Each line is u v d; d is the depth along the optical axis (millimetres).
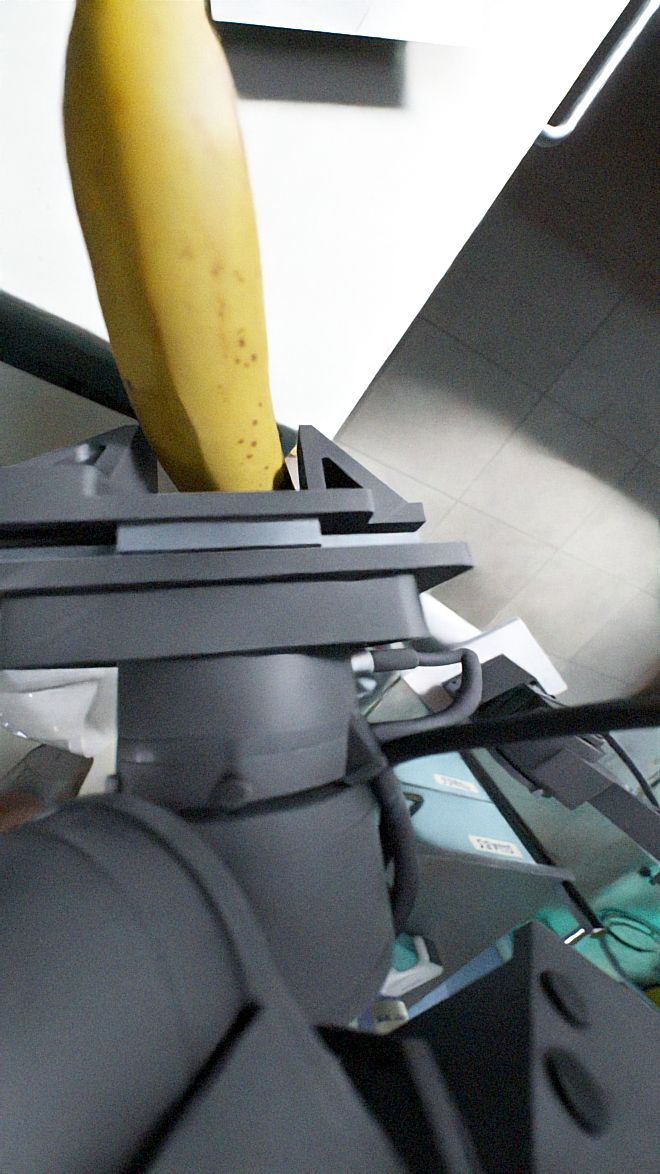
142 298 75
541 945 74
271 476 120
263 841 68
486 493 1136
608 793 327
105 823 58
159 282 73
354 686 97
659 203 906
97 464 92
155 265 71
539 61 182
